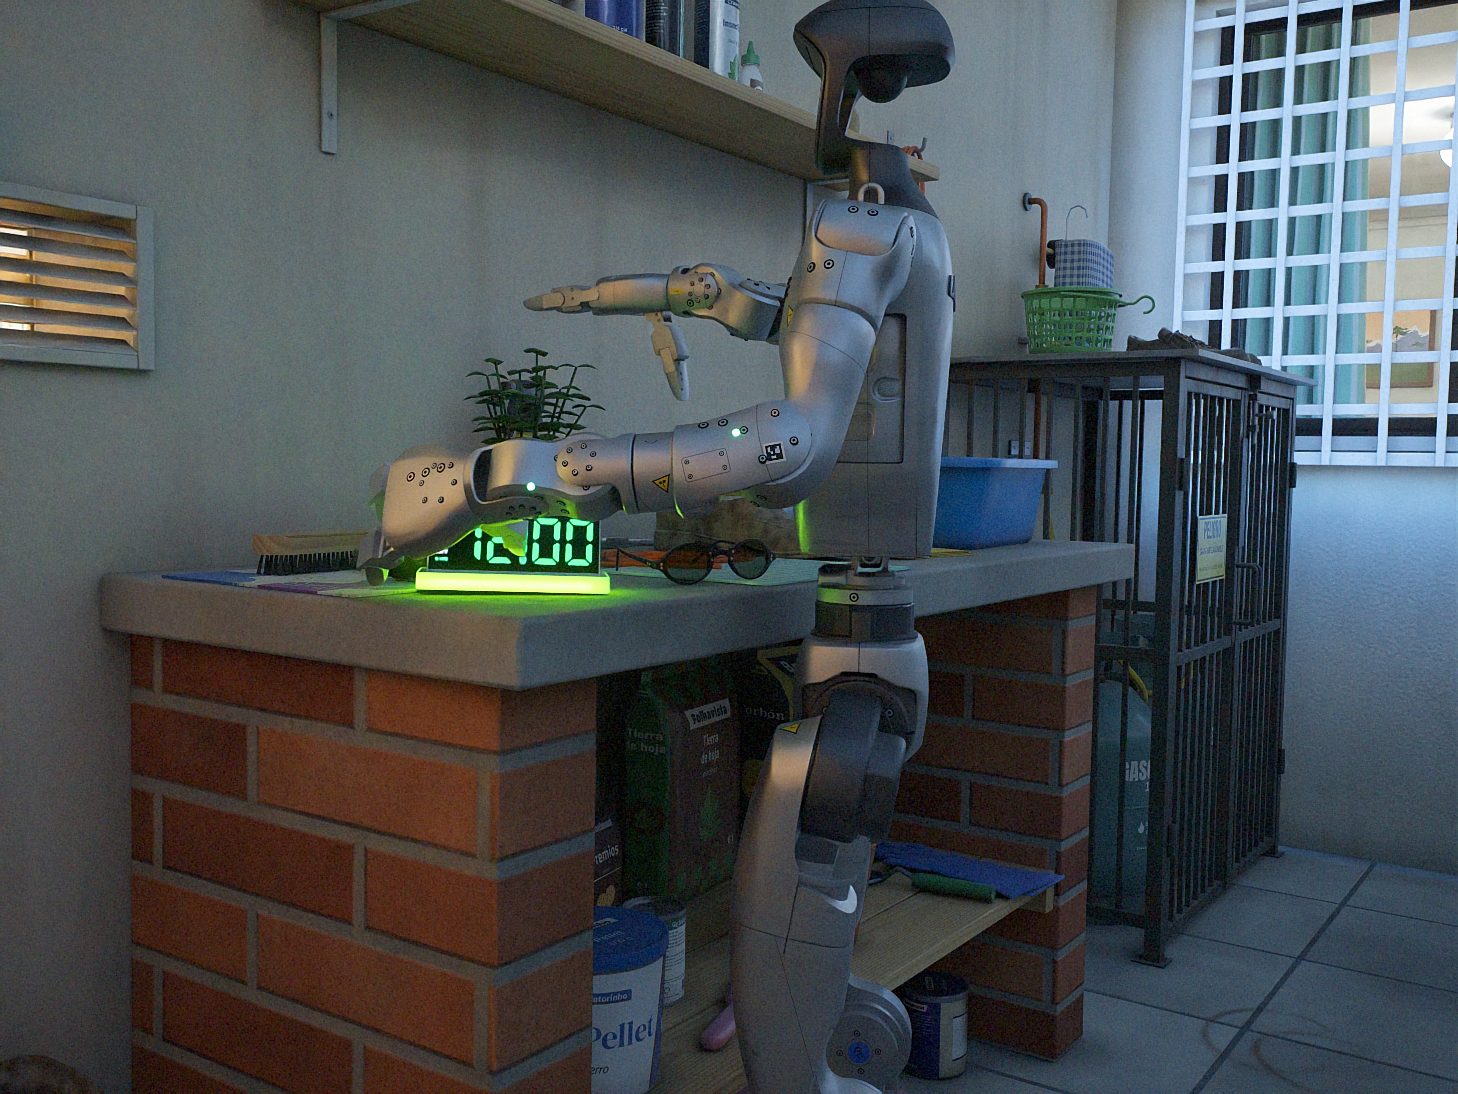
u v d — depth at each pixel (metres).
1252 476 2.970
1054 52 3.196
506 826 1.074
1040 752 2.101
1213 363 2.599
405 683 1.119
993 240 2.968
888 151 1.162
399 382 1.609
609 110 1.879
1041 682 2.096
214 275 1.401
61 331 1.417
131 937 1.361
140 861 1.343
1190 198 3.430
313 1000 1.200
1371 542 3.225
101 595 1.317
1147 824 2.727
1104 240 3.533
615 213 1.918
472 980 1.087
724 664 2.050
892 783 1.061
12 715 1.252
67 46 1.266
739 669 2.231
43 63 1.248
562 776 1.126
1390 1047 2.198
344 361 1.541
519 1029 1.098
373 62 1.556
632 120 1.932
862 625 1.166
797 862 1.081
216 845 1.272
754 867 1.077
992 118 2.933
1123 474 3.552
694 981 1.622
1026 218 3.110
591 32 1.560
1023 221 3.097
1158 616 2.507
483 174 1.705
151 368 1.335
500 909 1.073
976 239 2.897
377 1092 1.157
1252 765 3.098
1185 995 2.392
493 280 1.727
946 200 2.771
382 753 1.138
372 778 1.146
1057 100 3.226
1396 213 3.128
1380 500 3.210
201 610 1.222
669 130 1.986
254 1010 1.248
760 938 1.082
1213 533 2.692
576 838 1.144
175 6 1.352
